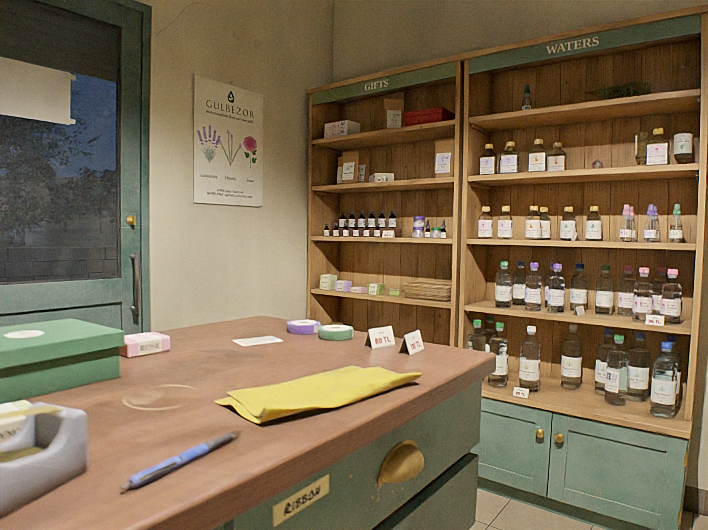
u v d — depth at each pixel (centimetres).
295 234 275.4
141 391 62.7
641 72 191.7
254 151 247.3
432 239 226.4
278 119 260.7
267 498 43.4
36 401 57.5
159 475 40.2
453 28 243.7
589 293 207.7
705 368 182.8
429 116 229.5
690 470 186.5
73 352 62.5
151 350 82.2
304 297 283.8
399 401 61.2
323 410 57.5
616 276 200.8
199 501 37.5
